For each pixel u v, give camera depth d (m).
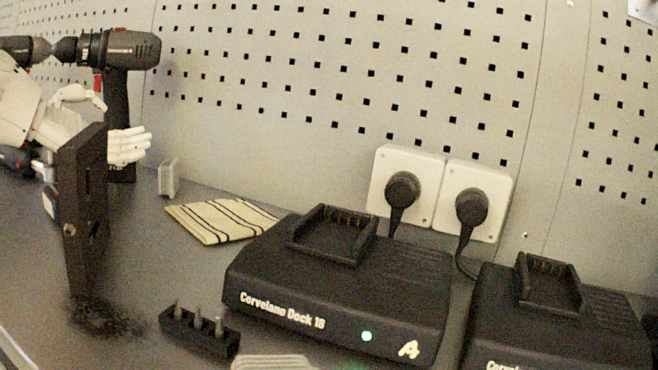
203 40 0.575
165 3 0.587
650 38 0.362
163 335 0.264
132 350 0.237
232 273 0.311
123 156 0.449
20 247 0.309
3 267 0.266
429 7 0.461
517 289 0.313
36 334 0.210
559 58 0.417
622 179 0.416
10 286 0.247
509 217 0.478
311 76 0.530
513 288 0.327
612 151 0.415
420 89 0.487
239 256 0.327
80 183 0.264
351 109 0.521
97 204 0.363
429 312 0.286
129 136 0.495
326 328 0.291
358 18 0.493
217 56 0.571
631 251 0.424
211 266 0.384
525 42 0.454
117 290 0.302
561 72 0.420
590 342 0.247
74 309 0.256
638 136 0.397
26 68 0.592
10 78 0.296
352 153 0.533
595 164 0.427
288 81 0.542
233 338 0.265
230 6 0.549
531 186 0.461
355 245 0.328
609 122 0.410
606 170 0.422
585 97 0.416
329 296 0.297
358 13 0.492
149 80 0.625
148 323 0.273
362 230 0.398
